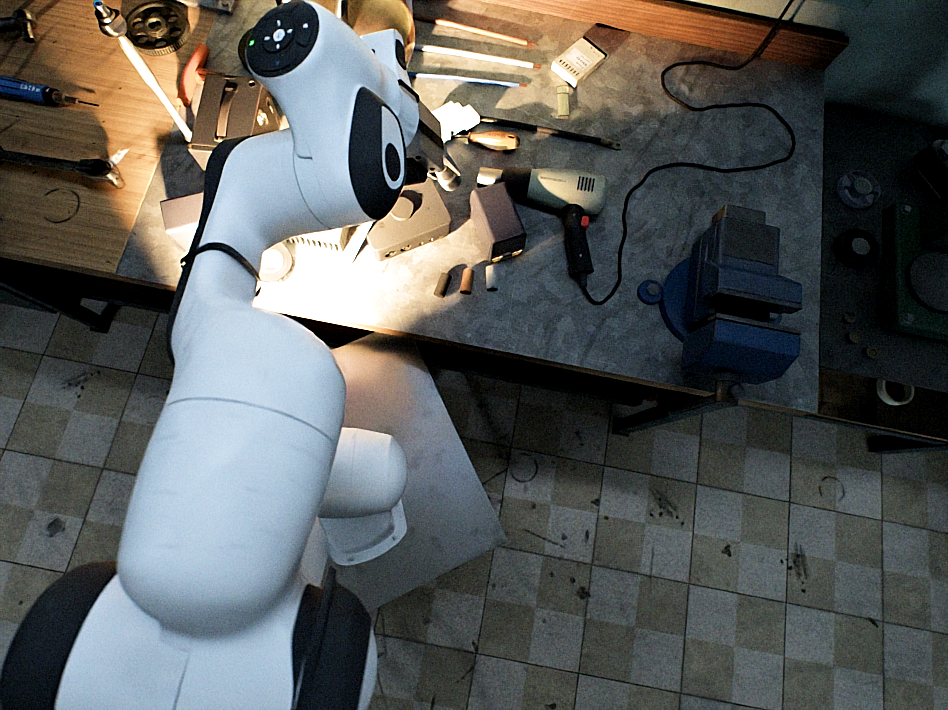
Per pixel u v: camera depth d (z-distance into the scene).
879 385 1.551
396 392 1.048
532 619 1.648
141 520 0.288
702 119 1.068
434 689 1.586
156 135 0.994
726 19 1.048
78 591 0.330
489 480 1.745
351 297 0.935
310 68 0.425
